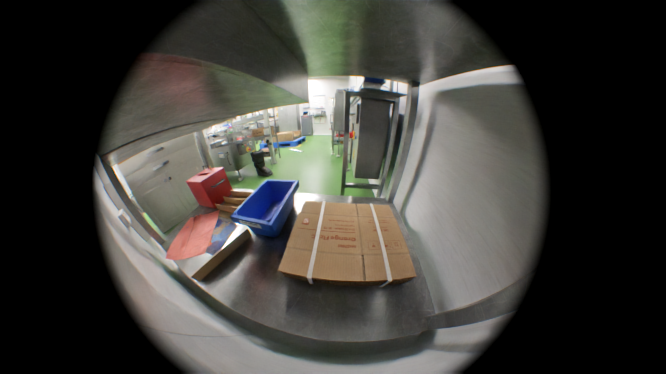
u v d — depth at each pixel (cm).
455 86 17.2
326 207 49.2
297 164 177.9
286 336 24.8
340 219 43.2
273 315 20.7
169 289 13.3
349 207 48.8
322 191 112.1
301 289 27.9
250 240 42.0
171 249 28.6
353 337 16.1
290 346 20.1
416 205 48.6
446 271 22.9
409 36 8.8
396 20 6.2
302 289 27.9
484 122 12.0
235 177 148.9
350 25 9.9
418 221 45.5
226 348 7.7
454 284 17.7
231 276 28.2
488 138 12.0
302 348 20.1
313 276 25.9
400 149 47.0
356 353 17.9
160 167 46.6
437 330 13.6
